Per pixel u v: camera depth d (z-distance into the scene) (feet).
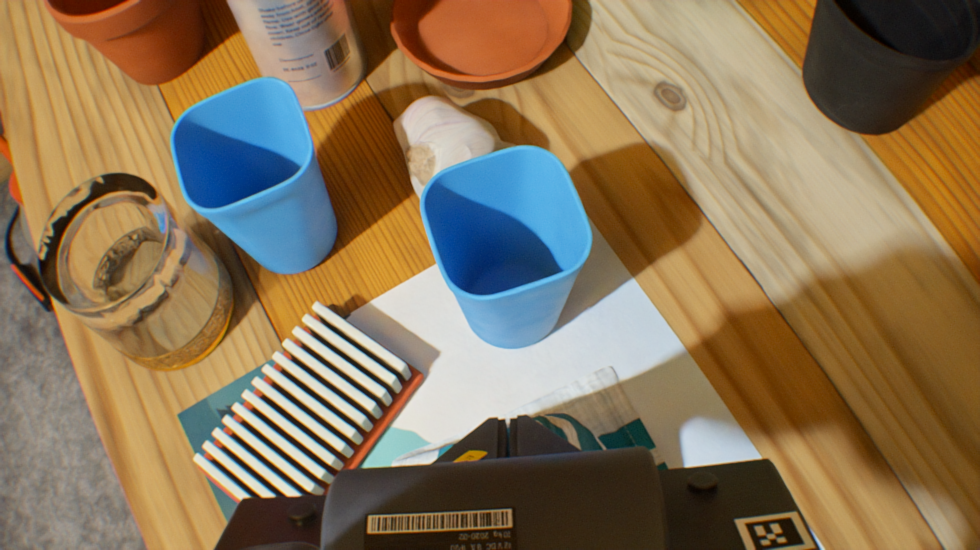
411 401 1.354
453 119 1.364
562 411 1.331
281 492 1.283
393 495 0.450
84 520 4.067
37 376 4.397
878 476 1.266
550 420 0.915
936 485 1.252
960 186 1.462
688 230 1.451
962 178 1.468
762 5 1.642
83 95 1.644
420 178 1.389
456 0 1.655
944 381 1.319
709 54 1.596
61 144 1.598
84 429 4.266
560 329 1.389
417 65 1.526
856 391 1.324
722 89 1.562
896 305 1.378
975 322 1.356
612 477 0.445
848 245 1.426
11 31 1.748
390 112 1.576
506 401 1.347
